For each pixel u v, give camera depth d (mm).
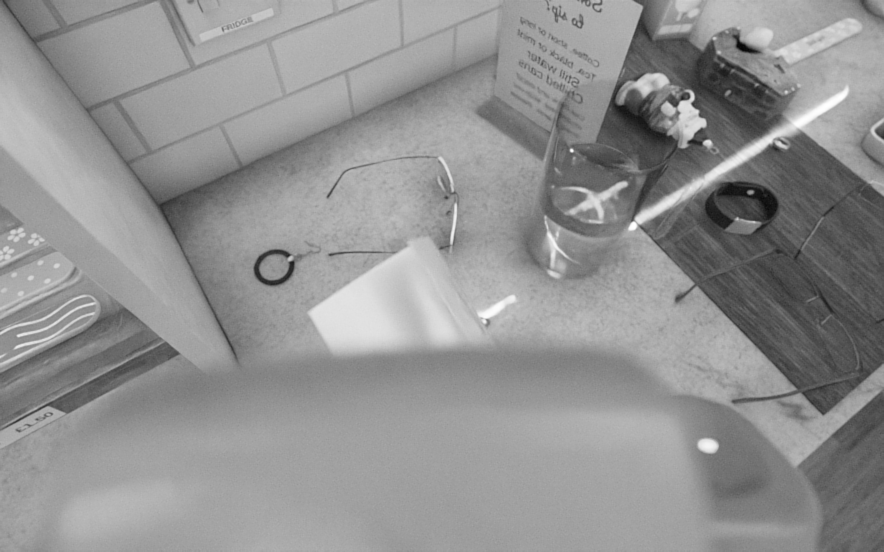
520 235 616
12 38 356
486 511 51
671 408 54
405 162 662
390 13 601
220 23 490
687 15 747
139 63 486
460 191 643
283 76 584
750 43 700
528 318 567
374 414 52
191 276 556
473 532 50
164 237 524
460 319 183
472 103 712
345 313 209
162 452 52
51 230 265
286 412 53
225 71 540
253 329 553
